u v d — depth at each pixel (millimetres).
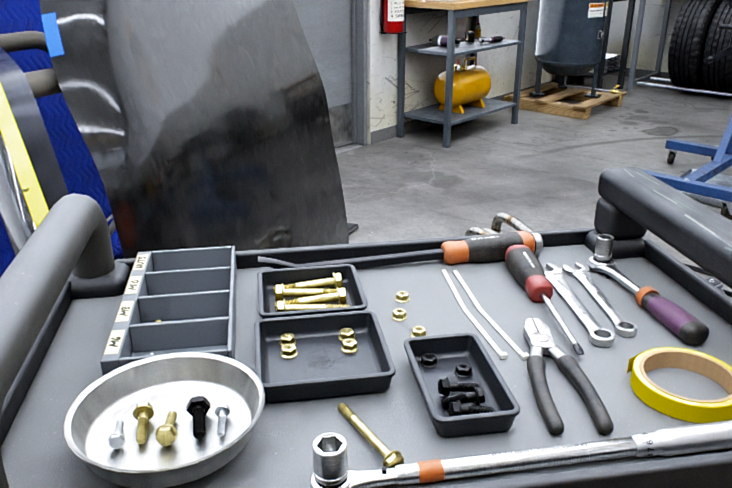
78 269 791
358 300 754
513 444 558
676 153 4122
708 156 4320
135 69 1692
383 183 3848
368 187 3786
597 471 501
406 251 891
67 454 548
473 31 5104
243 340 706
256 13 2316
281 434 570
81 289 786
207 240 1877
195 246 1824
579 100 5841
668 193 800
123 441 530
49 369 659
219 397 593
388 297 791
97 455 525
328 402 610
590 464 536
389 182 3864
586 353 682
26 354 509
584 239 927
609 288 810
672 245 748
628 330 705
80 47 1576
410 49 4518
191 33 1943
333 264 846
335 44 4254
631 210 824
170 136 1750
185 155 1795
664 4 6503
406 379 642
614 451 531
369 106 4506
